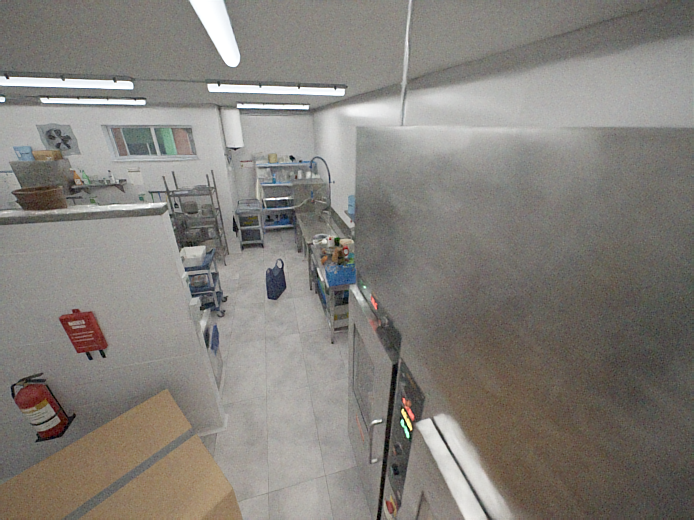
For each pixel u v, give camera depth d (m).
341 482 2.239
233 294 4.708
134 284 1.862
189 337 2.123
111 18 1.000
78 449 1.578
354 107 3.758
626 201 0.205
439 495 0.801
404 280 0.582
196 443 1.609
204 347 2.303
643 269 0.200
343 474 2.290
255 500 2.130
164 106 4.830
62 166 4.627
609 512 0.241
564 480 0.279
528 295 0.295
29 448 2.178
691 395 0.183
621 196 0.207
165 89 3.043
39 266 1.674
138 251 1.783
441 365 0.479
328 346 3.612
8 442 2.109
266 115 6.416
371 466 1.730
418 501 0.954
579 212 0.237
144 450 1.574
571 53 1.127
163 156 5.277
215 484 1.426
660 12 0.871
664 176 0.184
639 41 0.925
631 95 0.961
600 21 1.011
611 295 0.221
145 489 1.406
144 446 1.594
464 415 0.430
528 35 1.171
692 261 0.176
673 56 0.854
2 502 1.356
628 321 0.212
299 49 1.403
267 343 3.657
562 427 0.274
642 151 0.193
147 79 2.246
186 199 5.530
